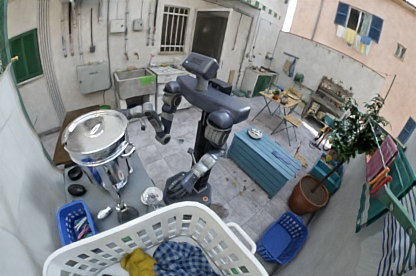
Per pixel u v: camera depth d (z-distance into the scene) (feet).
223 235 1.257
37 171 1.406
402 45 5.285
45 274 0.449
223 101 2.356
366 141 2.897
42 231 0.979
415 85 5.475
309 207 4.580
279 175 5.260
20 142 1.116
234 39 10.910
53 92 5.508
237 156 6.927
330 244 2.300
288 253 3.635
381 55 8.824
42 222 1.069
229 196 5.818
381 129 1.930
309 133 11.197
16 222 0.612
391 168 1.421
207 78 2.162
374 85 7.376
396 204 0.385
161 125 3.169
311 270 2.033
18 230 0.581
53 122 6.357
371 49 9.754
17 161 0.954
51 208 1.449
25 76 3.847
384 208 1.085
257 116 11.659
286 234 4.611
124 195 2.131
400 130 9.007
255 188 6.280
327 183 5.040
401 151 1.270
